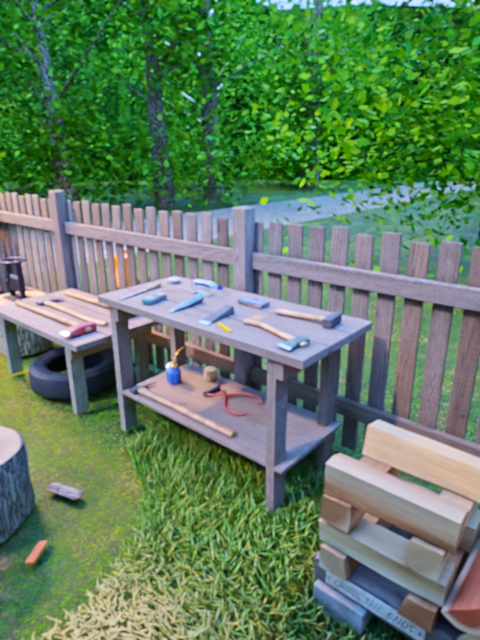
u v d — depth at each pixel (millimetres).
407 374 2175
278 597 1680
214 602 1693
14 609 1715
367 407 2334
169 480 2284
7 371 3586
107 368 3181
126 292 2584
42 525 2101
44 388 3060
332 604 1622
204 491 2307
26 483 2085
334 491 1509
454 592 1396
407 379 2181
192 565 1836
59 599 1752
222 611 1650
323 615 1687
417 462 1602
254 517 2062
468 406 2028
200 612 1645
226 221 2661
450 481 1535
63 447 2657
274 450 1990
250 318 2171
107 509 2194
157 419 2931
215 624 1617
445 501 1357
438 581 1343
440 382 2082
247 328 2048
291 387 2602
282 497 2127
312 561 1835
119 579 1788
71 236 3766
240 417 2395
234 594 1769
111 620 1639
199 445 2577
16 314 3184
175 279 2748
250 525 2008
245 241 2497
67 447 2657
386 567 1455
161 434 2666
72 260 3830
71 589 1792
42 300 3372
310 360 1772
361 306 2242
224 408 2463
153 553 1909
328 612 1643
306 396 2549
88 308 3301
